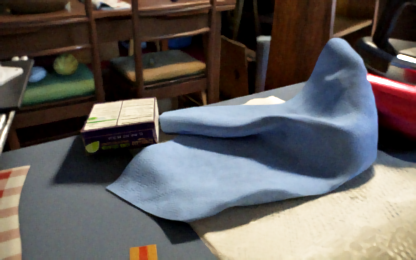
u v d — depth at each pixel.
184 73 1.764
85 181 0.360
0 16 1.414
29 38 1.484
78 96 1.574
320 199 0.337
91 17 1.395
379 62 0.521
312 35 1.575
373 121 0.381
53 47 1.538
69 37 1.553
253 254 0.257
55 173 0.371
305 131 0.381
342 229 0.263
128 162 0.388
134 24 1.489
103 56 3.337
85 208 0.326
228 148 0.405
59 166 0.382
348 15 1.870
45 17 1.424
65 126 2.291
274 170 0.365
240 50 2.250
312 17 1.548
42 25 1.313
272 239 0.275
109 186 0.351
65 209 0.325
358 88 0.408
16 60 0.586
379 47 0.534
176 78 1.768
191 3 1.687
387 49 0.523
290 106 0.488
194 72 1.791
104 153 0.403
